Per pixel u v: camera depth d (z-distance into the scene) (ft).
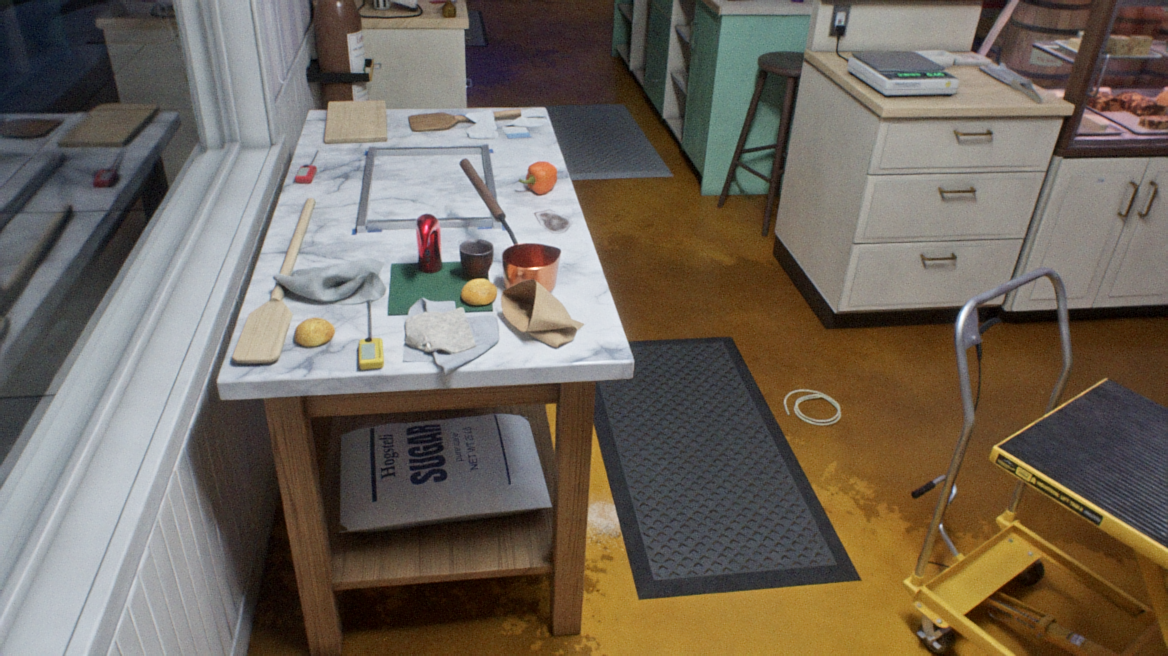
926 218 10.303
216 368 6.415
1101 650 6.596
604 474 8.769
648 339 10.898
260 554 7.471
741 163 13.747
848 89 10.237
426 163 8.177
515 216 7.269
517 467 7.165
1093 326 11.533
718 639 7.132
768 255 12.939
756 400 9.853
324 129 8.847
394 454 7.170
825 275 11.170
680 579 7.606
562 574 6.734
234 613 6.604
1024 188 10.273
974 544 8.125
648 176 15.318
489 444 7.337
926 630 7.038
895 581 7.715
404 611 7.262
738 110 14.005
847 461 9.063
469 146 8.409
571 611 6.967
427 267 6.346
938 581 7.186
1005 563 7.451
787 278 12.360
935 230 10.407
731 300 11.784
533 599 7.414
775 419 9.611
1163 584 5.470
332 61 11.361
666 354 10.558
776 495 8.596
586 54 21.872
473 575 6.702
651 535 8.032
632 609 7.360
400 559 6.759
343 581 6.558
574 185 14.889
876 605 7.482
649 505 8.361
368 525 6.798
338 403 5.737
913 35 11.356
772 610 7.400
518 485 7.037
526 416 8.312
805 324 11.327
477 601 7.376
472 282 6.047
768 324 11.296
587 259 6.669
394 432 7.464
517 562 6.774
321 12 11.116
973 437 9.469
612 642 7.073
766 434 9.330
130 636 4.528
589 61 21.348
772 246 13.194
